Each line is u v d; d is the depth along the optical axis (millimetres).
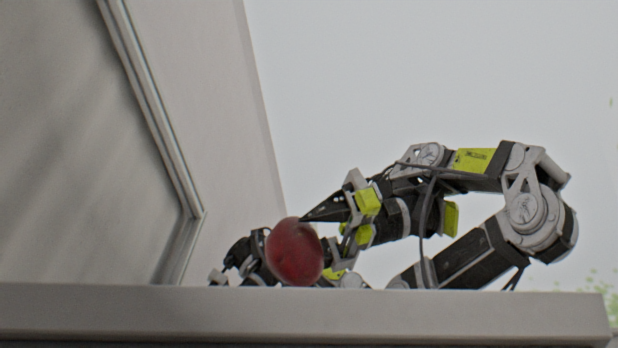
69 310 314
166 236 1427
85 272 1081
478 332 324
